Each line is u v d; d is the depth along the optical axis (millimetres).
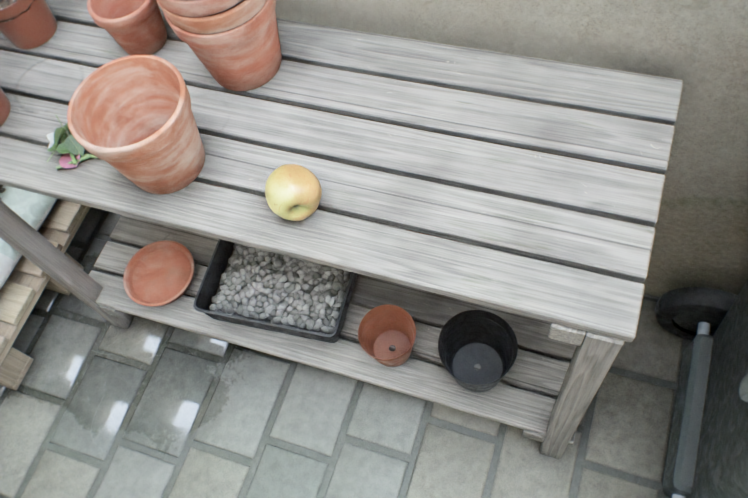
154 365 1602
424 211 868
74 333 1662
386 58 988
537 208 847
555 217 838
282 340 1404
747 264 1274
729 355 1128
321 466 1440
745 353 1023
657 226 1260
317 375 1530
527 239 830
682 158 1075
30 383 1619
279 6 1068
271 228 888
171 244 1525
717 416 1117
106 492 1480
